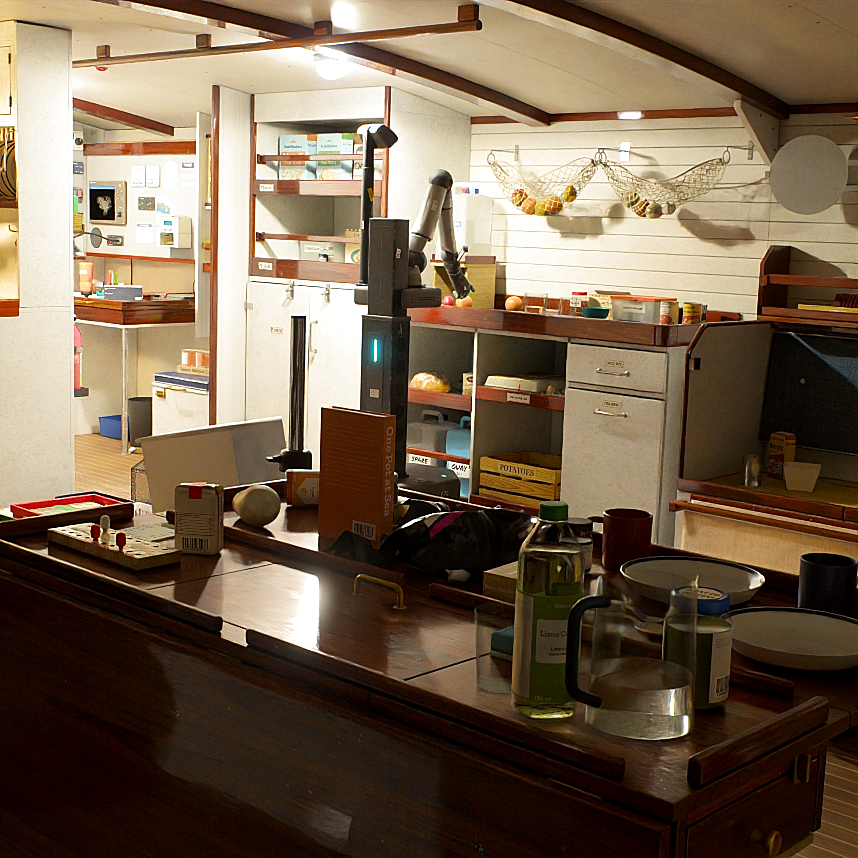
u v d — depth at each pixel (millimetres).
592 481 5463
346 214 7102
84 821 2059
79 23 5365
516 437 6121
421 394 6096
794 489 5046
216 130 6583
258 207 6795
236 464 4406
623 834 1361
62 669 2065
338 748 1646
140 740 1937
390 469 2329
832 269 5292
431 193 5595
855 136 5182
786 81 5019
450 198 5654
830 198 5179
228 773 1801
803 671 1762
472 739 1521
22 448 5609
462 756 1505
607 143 5960
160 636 1887
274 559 2247
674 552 2281
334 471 2389
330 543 2371
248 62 5930
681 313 5760
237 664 1781
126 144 7885
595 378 5409
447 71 5619
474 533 2237
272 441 4593
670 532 5345
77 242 8464
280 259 6653
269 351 6743
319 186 6417
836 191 5166
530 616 1534
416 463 5942
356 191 6250
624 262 5953
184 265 8066
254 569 2179
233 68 6114
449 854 1532
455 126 6405
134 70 6455
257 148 6744
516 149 6305
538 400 5640
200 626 1862
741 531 4852
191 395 6942
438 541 2214
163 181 7707
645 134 5823
